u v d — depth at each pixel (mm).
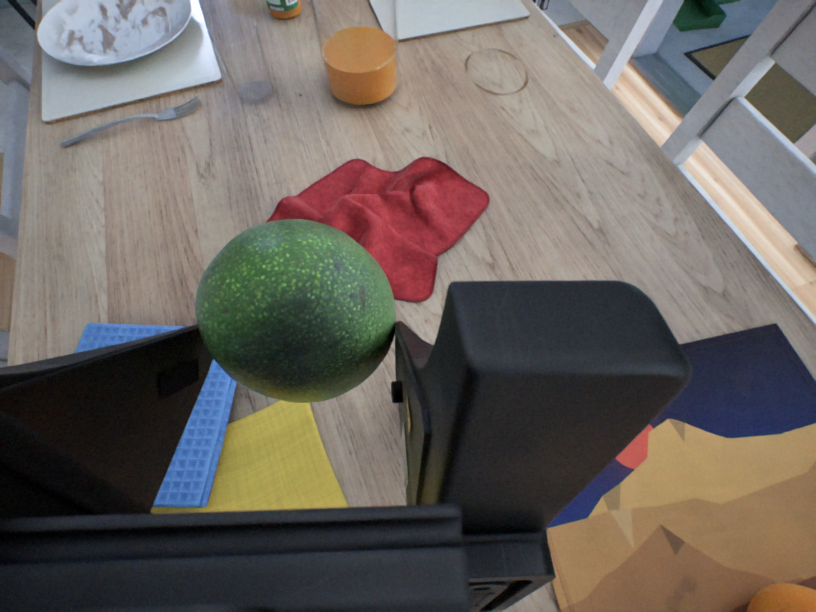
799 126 1666
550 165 567
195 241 509
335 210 478
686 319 462
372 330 128
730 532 366
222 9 736
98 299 472
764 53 526
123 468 103
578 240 511
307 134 593
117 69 649
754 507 375
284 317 110
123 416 102
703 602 343
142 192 544
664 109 1718
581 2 780
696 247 506
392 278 478
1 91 1758
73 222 521
